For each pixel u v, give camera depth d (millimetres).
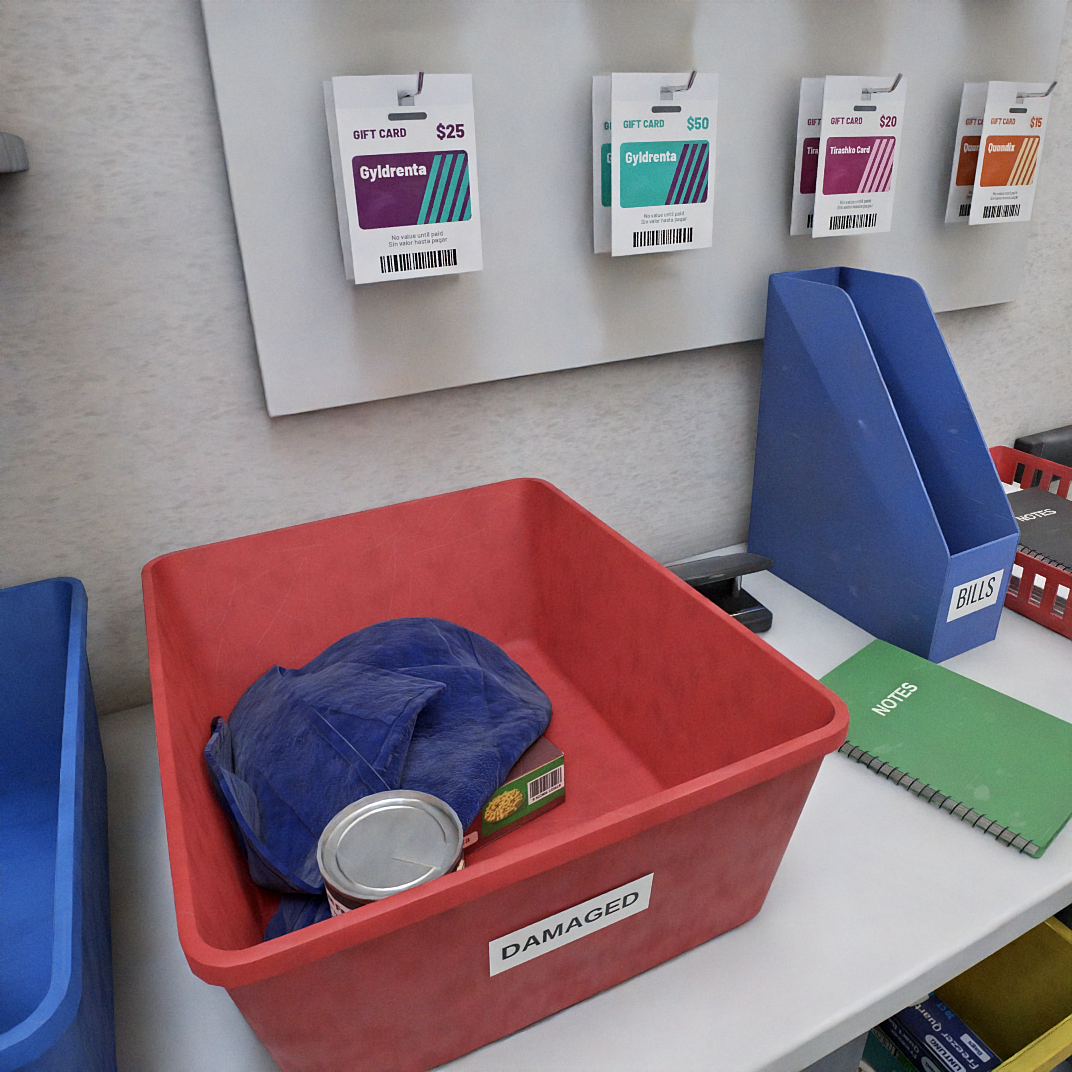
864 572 771
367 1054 387
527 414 788
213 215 608
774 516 871
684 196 685
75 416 620
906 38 783
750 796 420
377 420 726
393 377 697
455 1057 425
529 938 394
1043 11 843
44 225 563
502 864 350
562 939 408
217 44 550
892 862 537
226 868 450
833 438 768
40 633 604
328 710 569
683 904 448
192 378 646
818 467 795
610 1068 424
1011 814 553
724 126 737
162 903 529
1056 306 1064
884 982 459
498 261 697
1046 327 1071
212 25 544
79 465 634
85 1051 334
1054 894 512
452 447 767
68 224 569
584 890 395
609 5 652
